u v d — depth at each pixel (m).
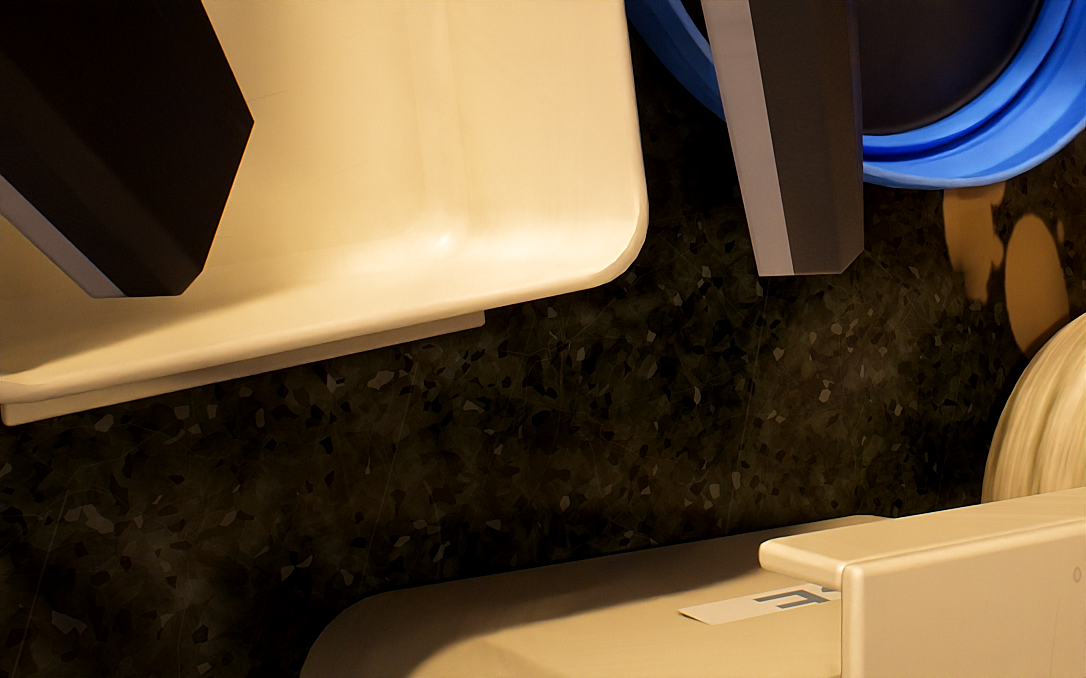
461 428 0.297
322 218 0.280
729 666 0.216
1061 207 0.418
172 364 0.194
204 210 0.124
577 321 0.316
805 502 0.350
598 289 0.320
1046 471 0.337
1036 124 0.385
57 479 0.250
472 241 0.288
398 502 0.287
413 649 0.242
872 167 0.329
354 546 0.281
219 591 0.265
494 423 0.301
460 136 0.293
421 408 0.292
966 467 0.385
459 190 0.294
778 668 0.214
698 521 0.331
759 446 0.343
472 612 0.258
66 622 0.248
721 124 0.345
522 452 0.305
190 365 0.196
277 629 0.270
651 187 0.331
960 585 0.186
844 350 0.362
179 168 0.119
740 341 0.343
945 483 0.380
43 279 0.248
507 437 0.303
